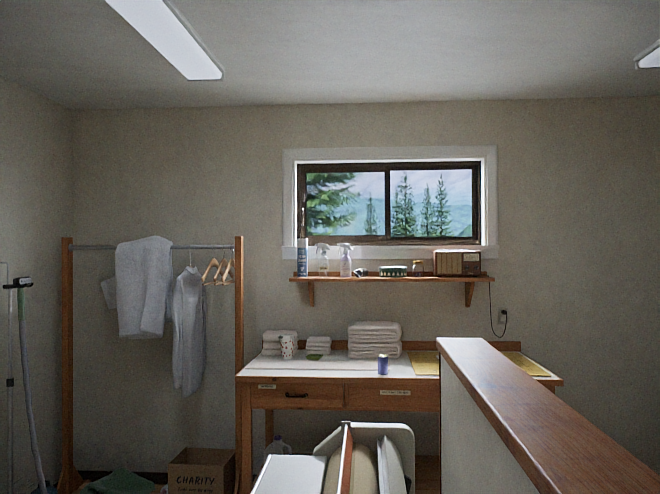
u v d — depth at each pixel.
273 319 3.492
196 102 3.432
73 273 3.587
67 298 3.300
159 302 3.202
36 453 2.721
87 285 3.580
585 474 0.680
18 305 2.742
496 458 0.979
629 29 2.317
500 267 3.392
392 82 3.038
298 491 1.443
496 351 1.495
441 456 1.708
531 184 3.381
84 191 3.584
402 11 2.131
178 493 3.144
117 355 3.564
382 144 3.447
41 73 2.856
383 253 3.432
